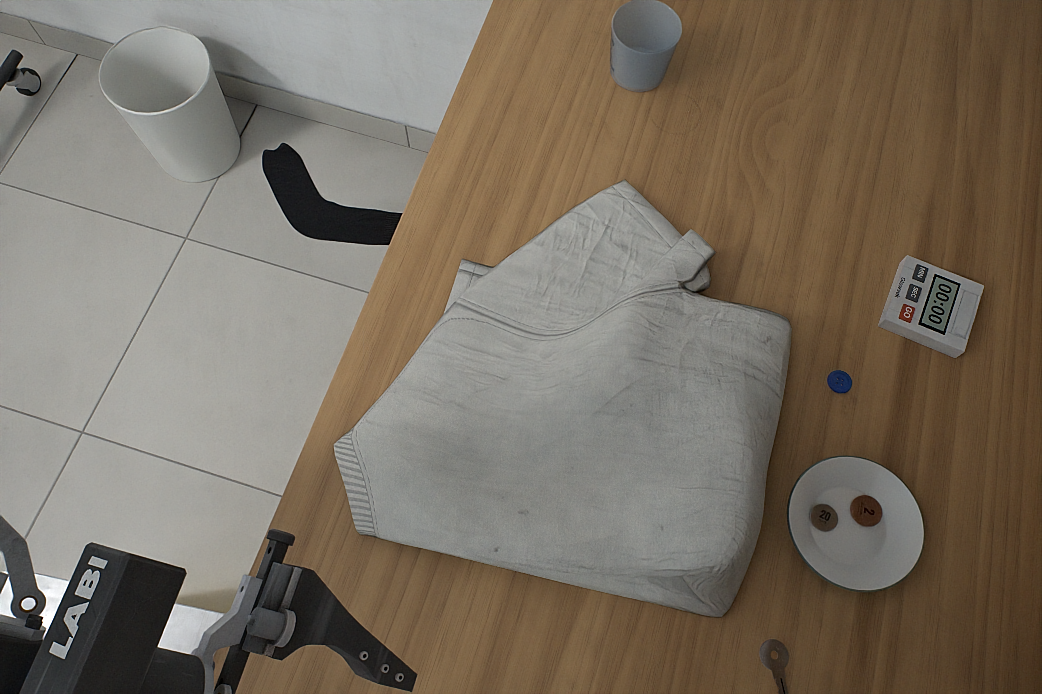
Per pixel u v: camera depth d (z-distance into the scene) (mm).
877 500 695
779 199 812
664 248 775
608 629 662
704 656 656
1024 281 784
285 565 396
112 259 1776
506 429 688
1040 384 746
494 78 858
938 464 717
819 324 764
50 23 1899
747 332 697
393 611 663
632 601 670
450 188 809
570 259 771
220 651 650
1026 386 745
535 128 837
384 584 671
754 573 680
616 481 649
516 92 853
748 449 631
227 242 1797
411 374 717
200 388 1674
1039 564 688
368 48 1633
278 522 687
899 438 725
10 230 1796
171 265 1775
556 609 666
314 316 1737
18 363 1686
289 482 700
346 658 428
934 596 677
